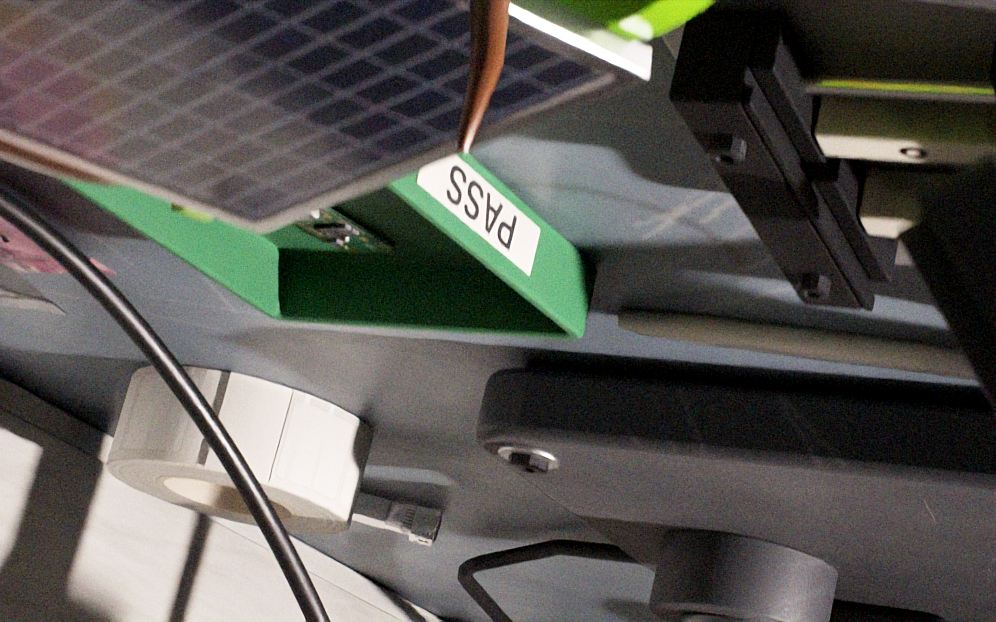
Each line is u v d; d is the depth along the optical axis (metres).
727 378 0.575
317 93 0.220
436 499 0.801
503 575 0.915
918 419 0.539
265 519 0.511
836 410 0.548
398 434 0.718
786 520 0.605
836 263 0.395
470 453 0.721
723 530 0.634
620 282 0.520
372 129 0.227
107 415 0.792
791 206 0.372
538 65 0.210
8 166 0.542
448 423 0.689
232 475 0.507
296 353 0.650
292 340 0.637
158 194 0.250
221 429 0.503
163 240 0.510
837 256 0.390
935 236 0.130
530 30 0.203
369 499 0.812
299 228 0.530
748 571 0.629
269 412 0.686
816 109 0.359
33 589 0.783
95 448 0.813
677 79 0.342
